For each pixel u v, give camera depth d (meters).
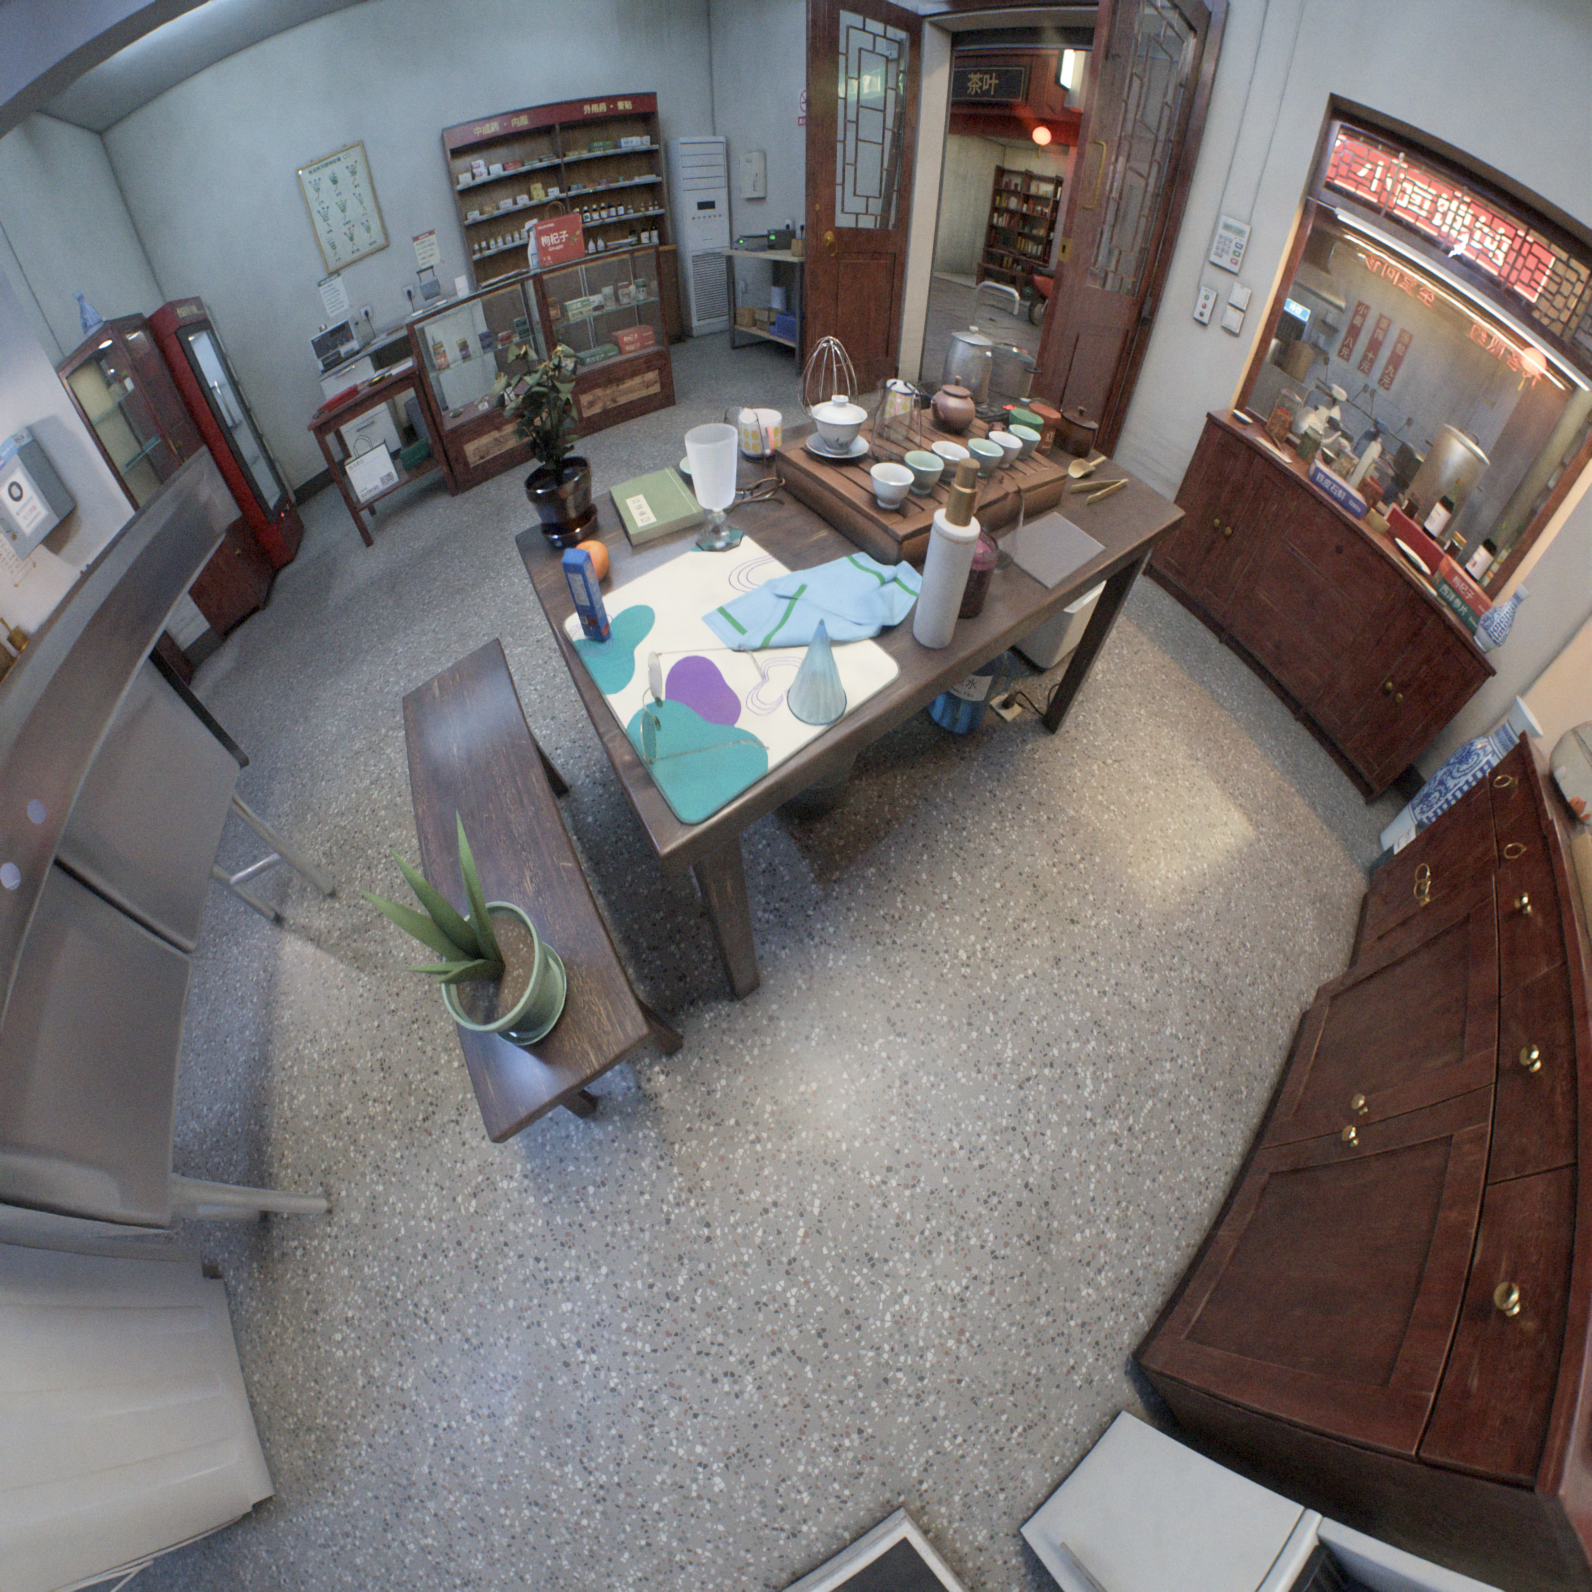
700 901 1.214
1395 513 1.005
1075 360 1.628
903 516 0.669
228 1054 0.912
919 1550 0.442
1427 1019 0.453
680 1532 0.510
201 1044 0.908
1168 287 1.448
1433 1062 0.391
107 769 0.428
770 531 0.753
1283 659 1.498
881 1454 0.597
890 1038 1.037
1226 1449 0.361
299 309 2.177
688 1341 0.725
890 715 0.567
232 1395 0.423
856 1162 0.907
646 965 1.131
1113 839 1.272
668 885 1.237
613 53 2.200
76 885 0.336
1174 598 1.914
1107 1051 0.981
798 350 3.211
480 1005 0.544
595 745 1.474
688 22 2.226
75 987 0.299
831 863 1.262
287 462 2.804
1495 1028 0.280
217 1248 0.630
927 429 0.854
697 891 1.228
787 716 0.545
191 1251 0.547
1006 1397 0.631
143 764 0.517
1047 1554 0.377
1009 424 0.907
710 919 0.809
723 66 2.531
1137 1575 0.247
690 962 1.136
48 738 0.286
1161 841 1.261
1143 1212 0.782
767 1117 0.959
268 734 1.581
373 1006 1.044
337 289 2.295
